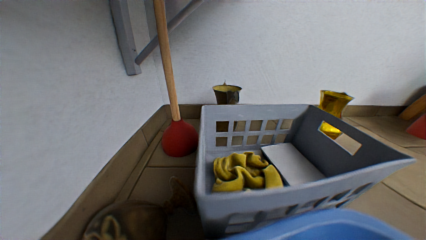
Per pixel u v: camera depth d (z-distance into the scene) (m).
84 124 0.164
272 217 0.128
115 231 0.093
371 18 0.324
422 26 0.341
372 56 0.396
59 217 0.110
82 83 0.159
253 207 0.100
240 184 0.204
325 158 0.226
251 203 0.094
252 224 0.136
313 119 0.260
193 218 0.190
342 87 0.476
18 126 0.086
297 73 0.444
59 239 0.103
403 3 0.305
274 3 0.323
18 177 0.085
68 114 0.138
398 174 0.228
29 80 0.093
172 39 0.375
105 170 0.192
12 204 0.083
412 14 0.321
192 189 0.240
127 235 0.095
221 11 0.337
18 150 0.086
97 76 0.187
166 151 0.323
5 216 0.082
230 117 0.273
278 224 0.088
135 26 0.287
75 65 0.145
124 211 0.116
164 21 0.206
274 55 0.408
